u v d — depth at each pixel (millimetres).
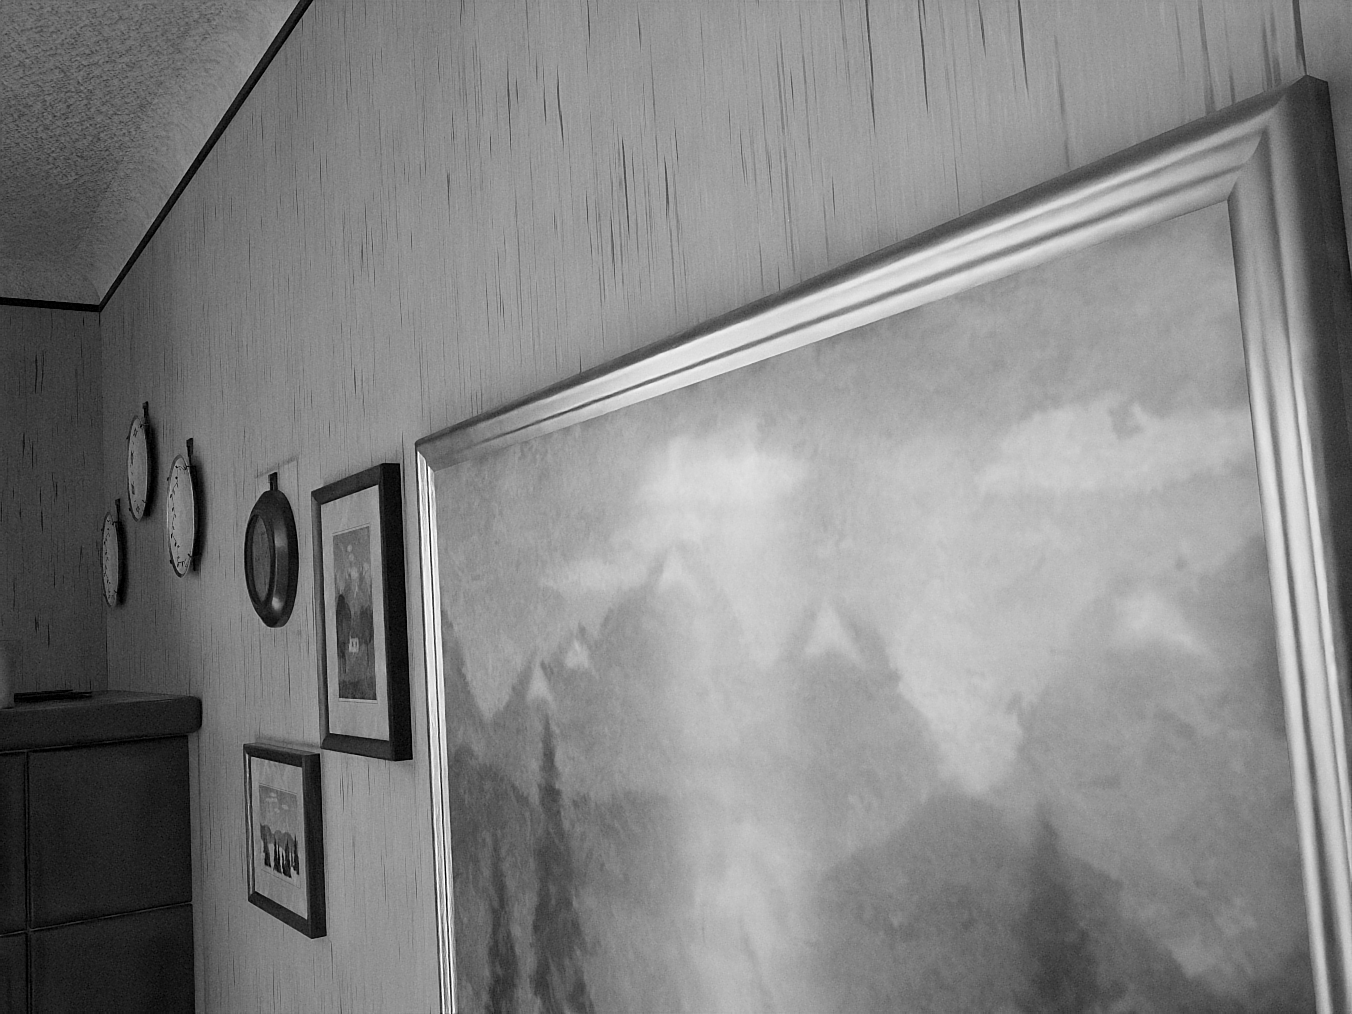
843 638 628
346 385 1308
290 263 1477
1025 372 530
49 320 2572
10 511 2492
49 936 1730
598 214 862
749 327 687
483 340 1021
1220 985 454
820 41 663
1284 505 431
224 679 1743
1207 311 458
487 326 1015
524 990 929
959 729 562
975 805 554
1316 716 422
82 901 1758
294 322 1463
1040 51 540
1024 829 531
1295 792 430
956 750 563
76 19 1563
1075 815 508
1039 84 540
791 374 663
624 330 833
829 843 637
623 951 809
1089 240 501
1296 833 430
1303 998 428
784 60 689
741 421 700
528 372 953
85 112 1832
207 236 1827
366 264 1256
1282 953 434
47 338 2566
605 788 828
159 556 2119
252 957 1620
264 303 1571
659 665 772
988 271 545
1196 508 462
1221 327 454
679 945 754
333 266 1343
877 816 607
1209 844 458
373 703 1201
